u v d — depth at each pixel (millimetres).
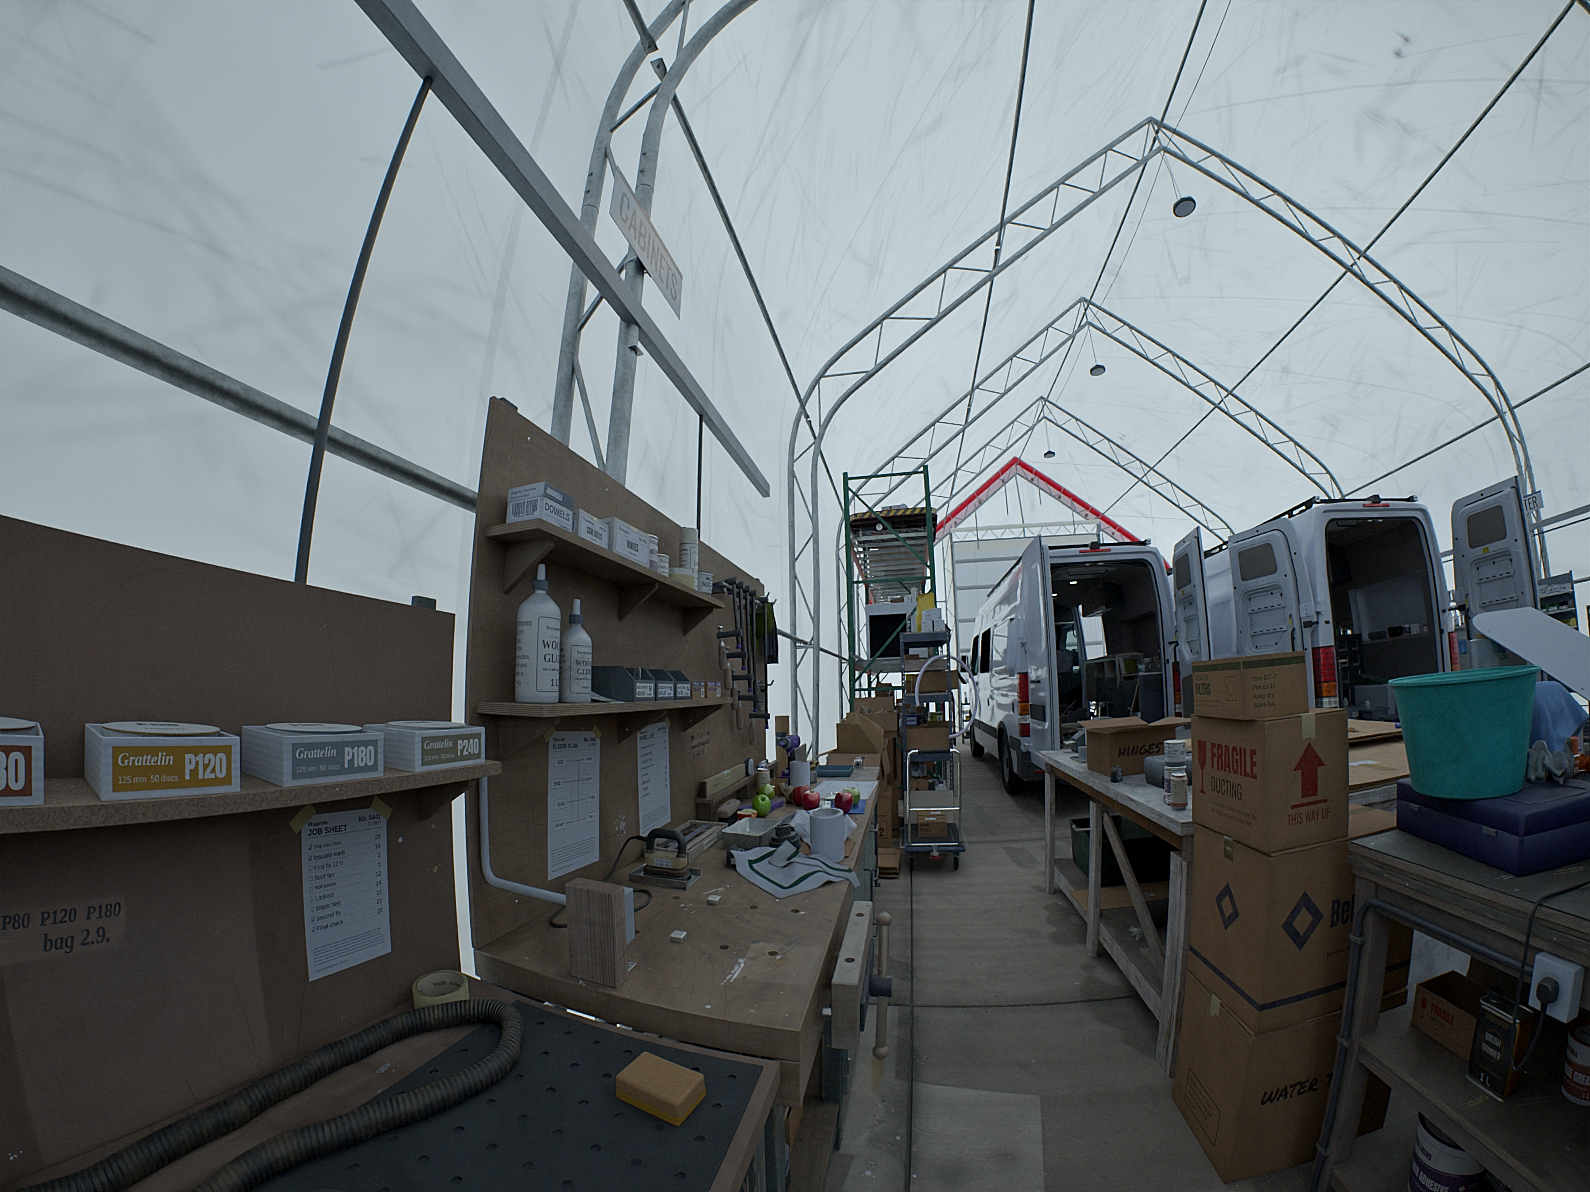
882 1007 899
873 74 2927
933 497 13218
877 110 3205
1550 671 482
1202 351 7401
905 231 4513
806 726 5912
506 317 1438
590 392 1922
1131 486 12099
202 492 619
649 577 1332
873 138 3410
